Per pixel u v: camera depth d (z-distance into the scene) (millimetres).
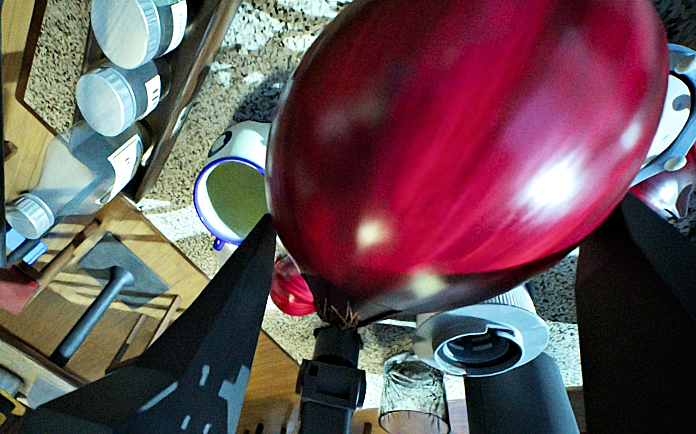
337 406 357
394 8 52
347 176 59
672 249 55
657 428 55
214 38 230
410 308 75
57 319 2411
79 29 285
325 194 63
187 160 345
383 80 52
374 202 58
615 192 53
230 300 84
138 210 421
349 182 59
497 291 68
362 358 497
